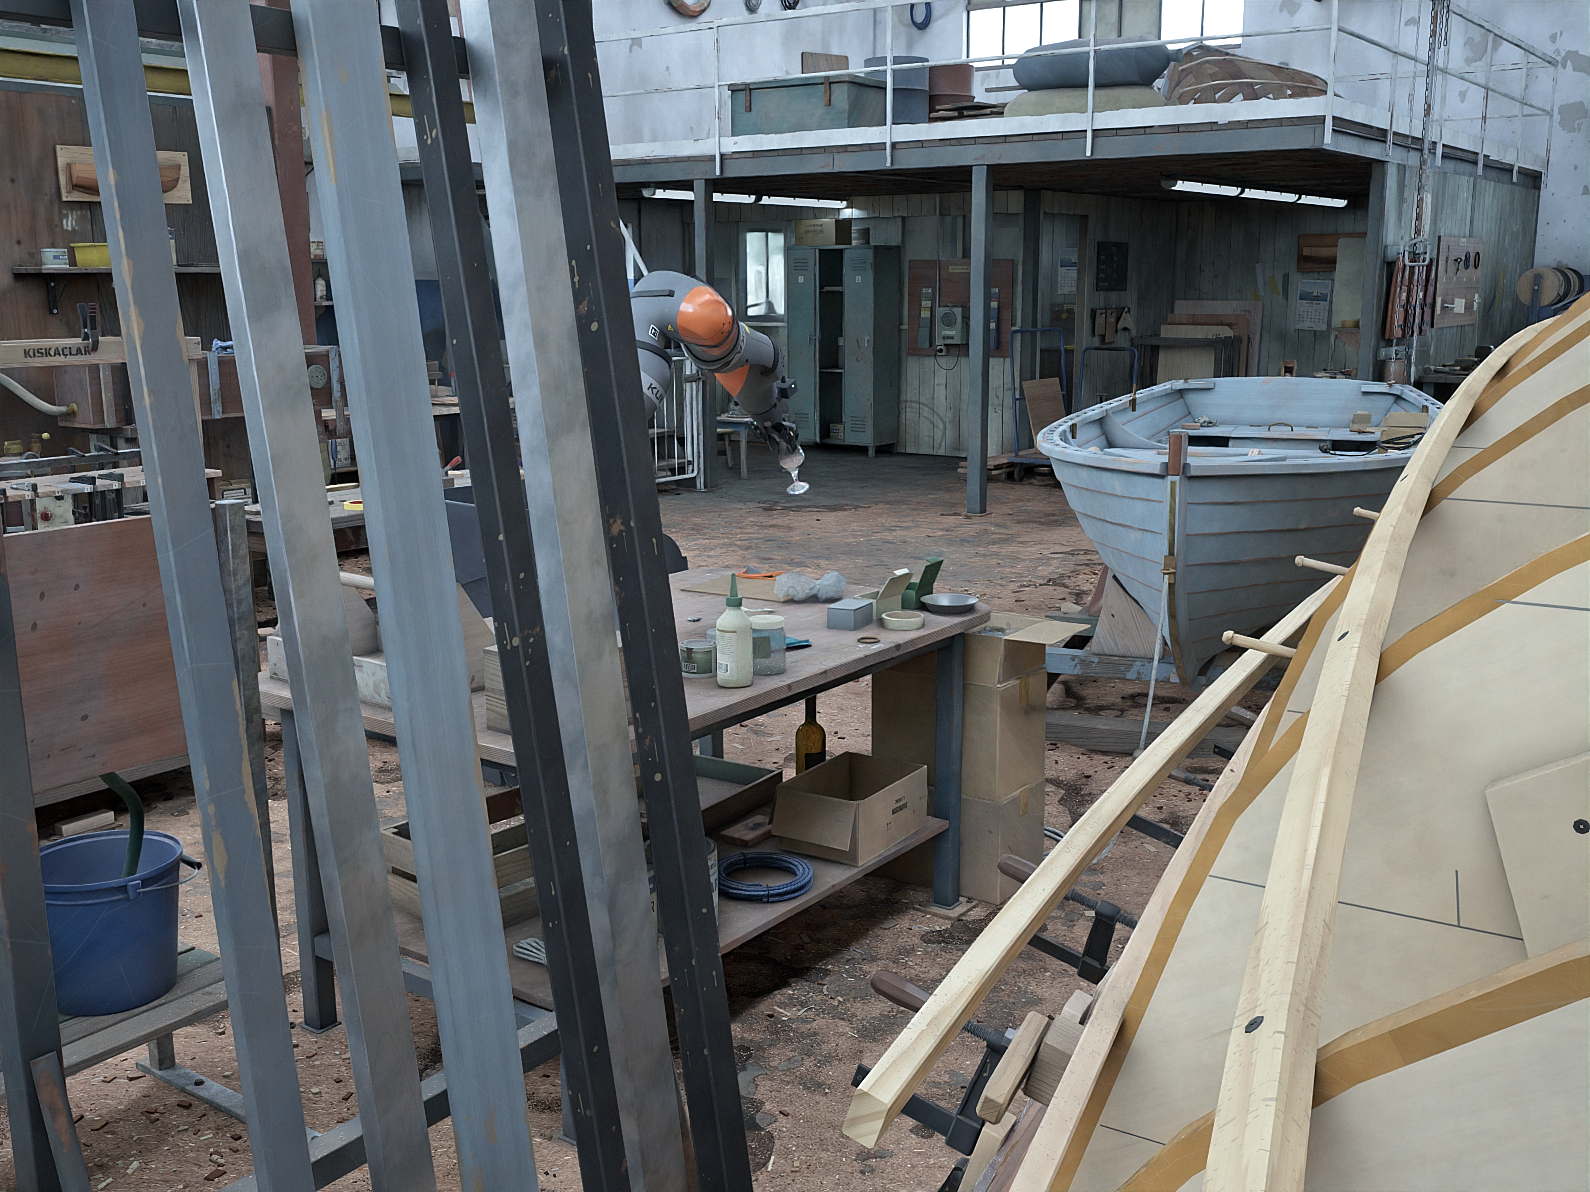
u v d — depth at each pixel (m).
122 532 2.456
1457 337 11.357
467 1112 1.732
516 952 3.018
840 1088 2.998
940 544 9.042
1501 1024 0.516
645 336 3.242
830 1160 2.755
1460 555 1.291
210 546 1.487
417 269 12.161
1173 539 3.941
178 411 1.459
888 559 8.573
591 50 1.866
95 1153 2.754
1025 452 12.520
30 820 1.461
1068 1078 0.987
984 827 3.846
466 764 1.732
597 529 1.872
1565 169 13.191
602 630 1.877
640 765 1.969
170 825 4.454
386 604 1.658
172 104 7.084
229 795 1.505
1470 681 0.903
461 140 1.709
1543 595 0.874
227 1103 2.895
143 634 2.506
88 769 2.457
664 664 1.940
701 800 3.897
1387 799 0.941
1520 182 12.612
